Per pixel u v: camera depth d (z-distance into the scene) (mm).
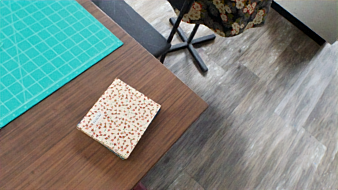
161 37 1170
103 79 664
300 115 1790
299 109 1811
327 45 2193
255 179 1501
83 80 649
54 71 638
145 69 707
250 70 1862
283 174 1559
